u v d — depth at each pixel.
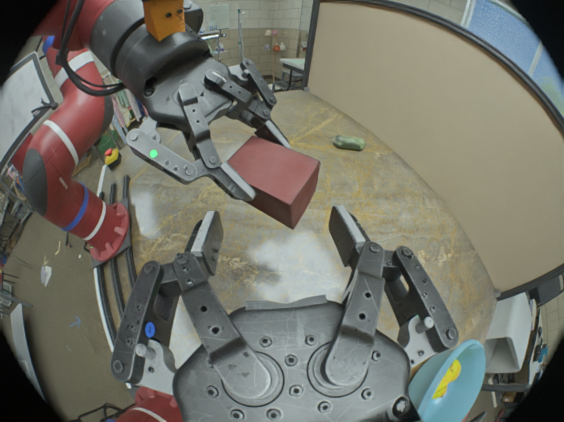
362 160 0.628
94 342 0.545
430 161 0.548
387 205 0.520
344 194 0.528
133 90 0.076
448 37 0.193
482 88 0.206
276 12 1.816
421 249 0.439
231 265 0.390
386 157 0.662
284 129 0.694
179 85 0.092
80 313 0.627
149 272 0.060
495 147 0.258
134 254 0.367
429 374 0.176
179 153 0.586
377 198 0.532
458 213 0.497
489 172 0.314
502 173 0.260
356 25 0.446
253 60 2.645
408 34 0.310
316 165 0.135
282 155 0.143
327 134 0.701
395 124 0.621
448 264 0.409
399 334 0.051
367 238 0.090
